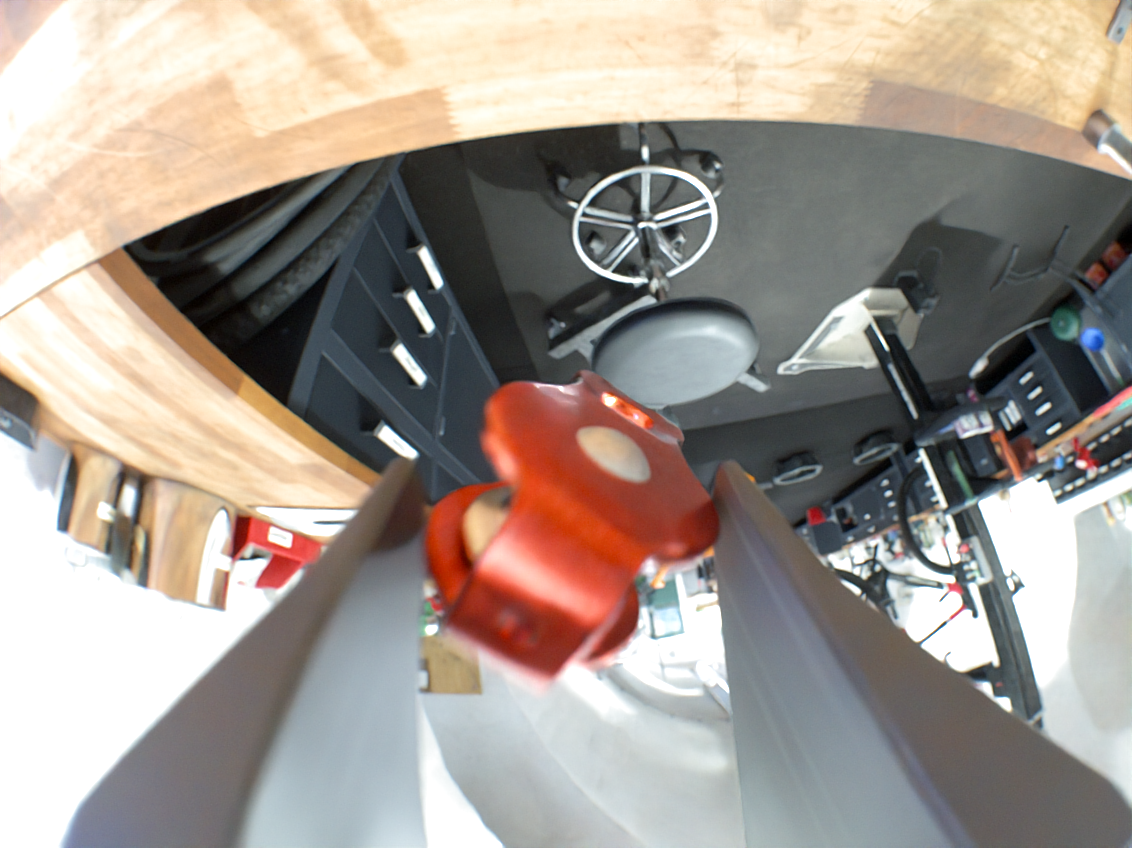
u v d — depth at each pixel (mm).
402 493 55
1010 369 3185
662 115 198
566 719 2668
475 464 1150
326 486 521
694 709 5667
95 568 284
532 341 1670
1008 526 3327
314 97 144
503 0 137
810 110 205
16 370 153
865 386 2688
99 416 269
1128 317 1699
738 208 1299
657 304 704
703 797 2328
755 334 783
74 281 143
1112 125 193
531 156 1027
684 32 164
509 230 1209
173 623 452
